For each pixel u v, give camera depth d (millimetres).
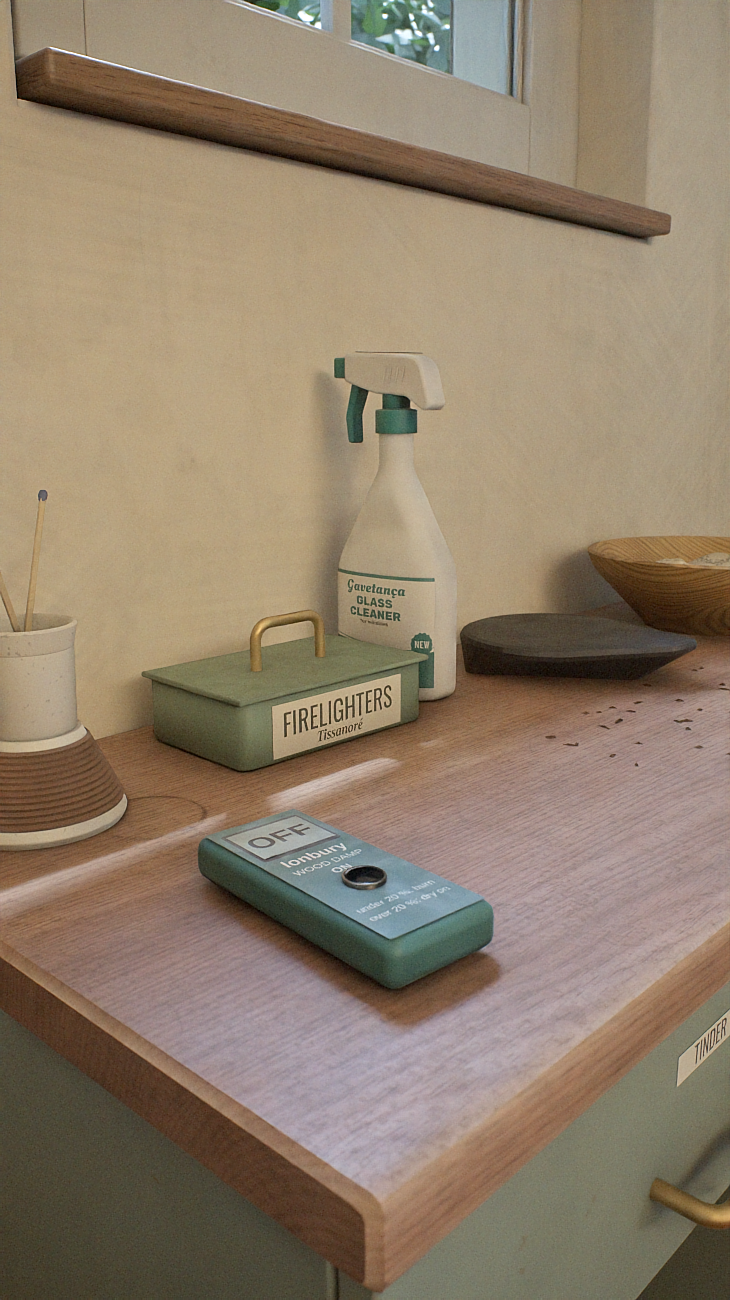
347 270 871
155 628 782
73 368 701
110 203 702
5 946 452
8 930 464
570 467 1161
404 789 634
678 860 532
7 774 553
